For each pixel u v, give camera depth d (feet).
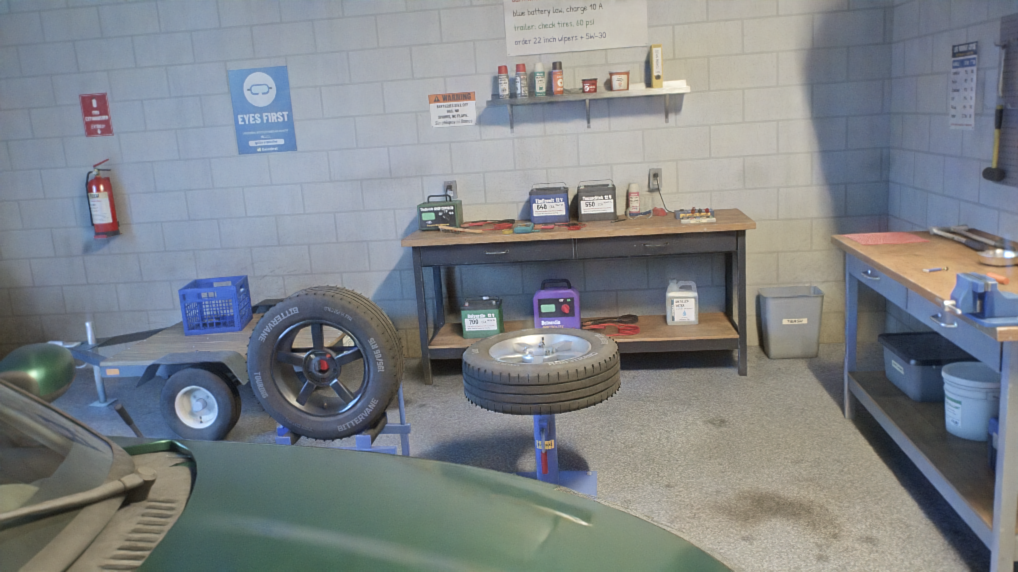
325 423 11.029
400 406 11.555
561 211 16.242
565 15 16.226
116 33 17.327
